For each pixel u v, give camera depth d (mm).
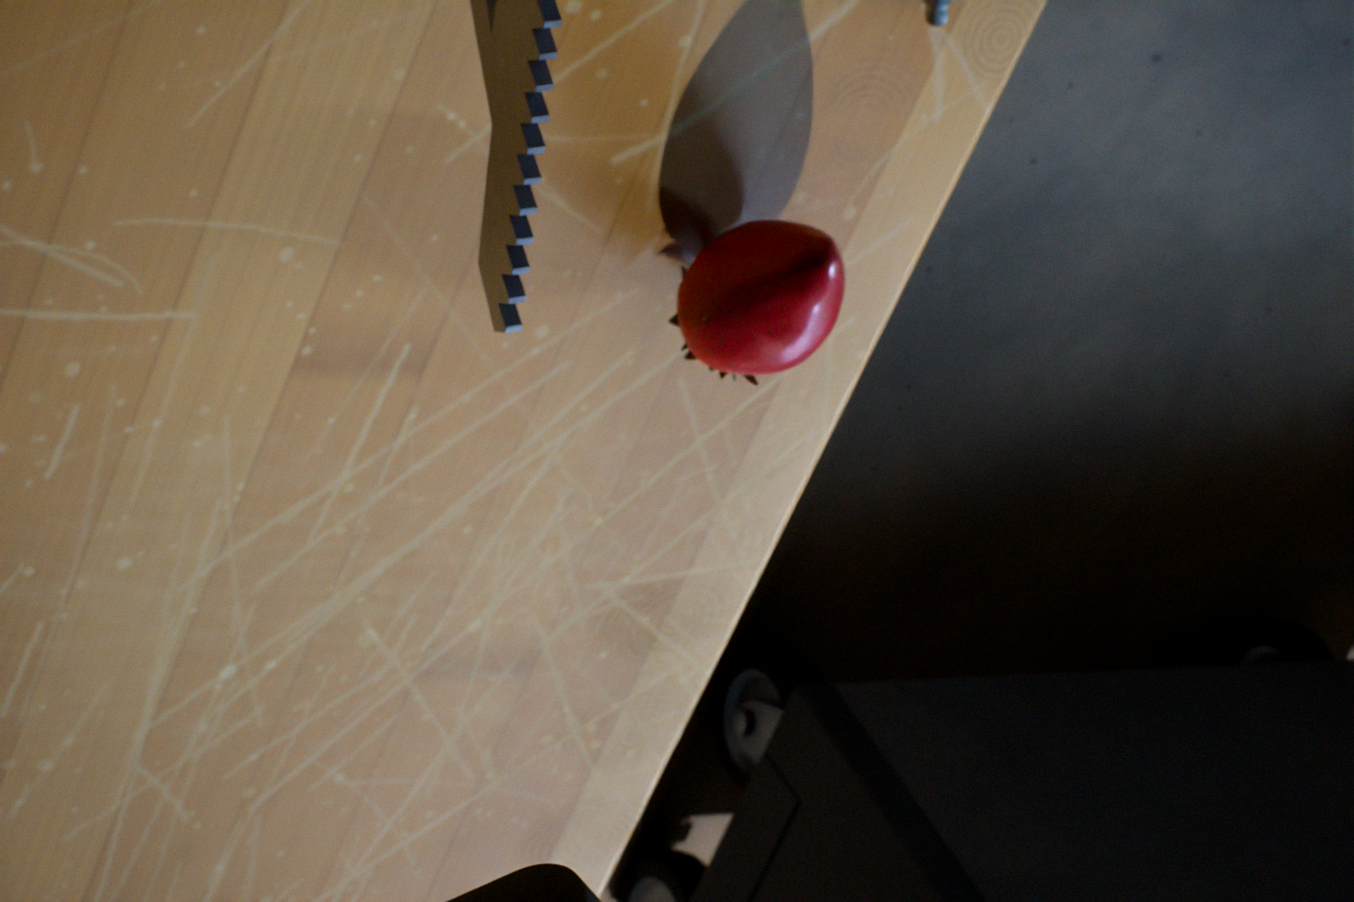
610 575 532
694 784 2197
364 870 552
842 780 1918
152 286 452
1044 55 1908
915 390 2044
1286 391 2212
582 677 545
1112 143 1981
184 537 485
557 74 461
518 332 489
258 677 511
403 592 513
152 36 426
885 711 1967
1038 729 2008
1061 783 1971
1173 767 2026
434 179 463
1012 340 2055
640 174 479
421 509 503
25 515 469
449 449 498
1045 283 2034
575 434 508
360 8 438
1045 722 2017
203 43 431
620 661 547
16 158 429
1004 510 2158
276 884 544
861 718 1953
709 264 480
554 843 570
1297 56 2005
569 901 174
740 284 475
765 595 2105
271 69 438
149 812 519
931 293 1994
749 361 481
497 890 178
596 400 505
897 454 2075
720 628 553
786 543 2082
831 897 1929
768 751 1978
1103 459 2171
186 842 527
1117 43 1929
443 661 527
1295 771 2070
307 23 436
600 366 501
